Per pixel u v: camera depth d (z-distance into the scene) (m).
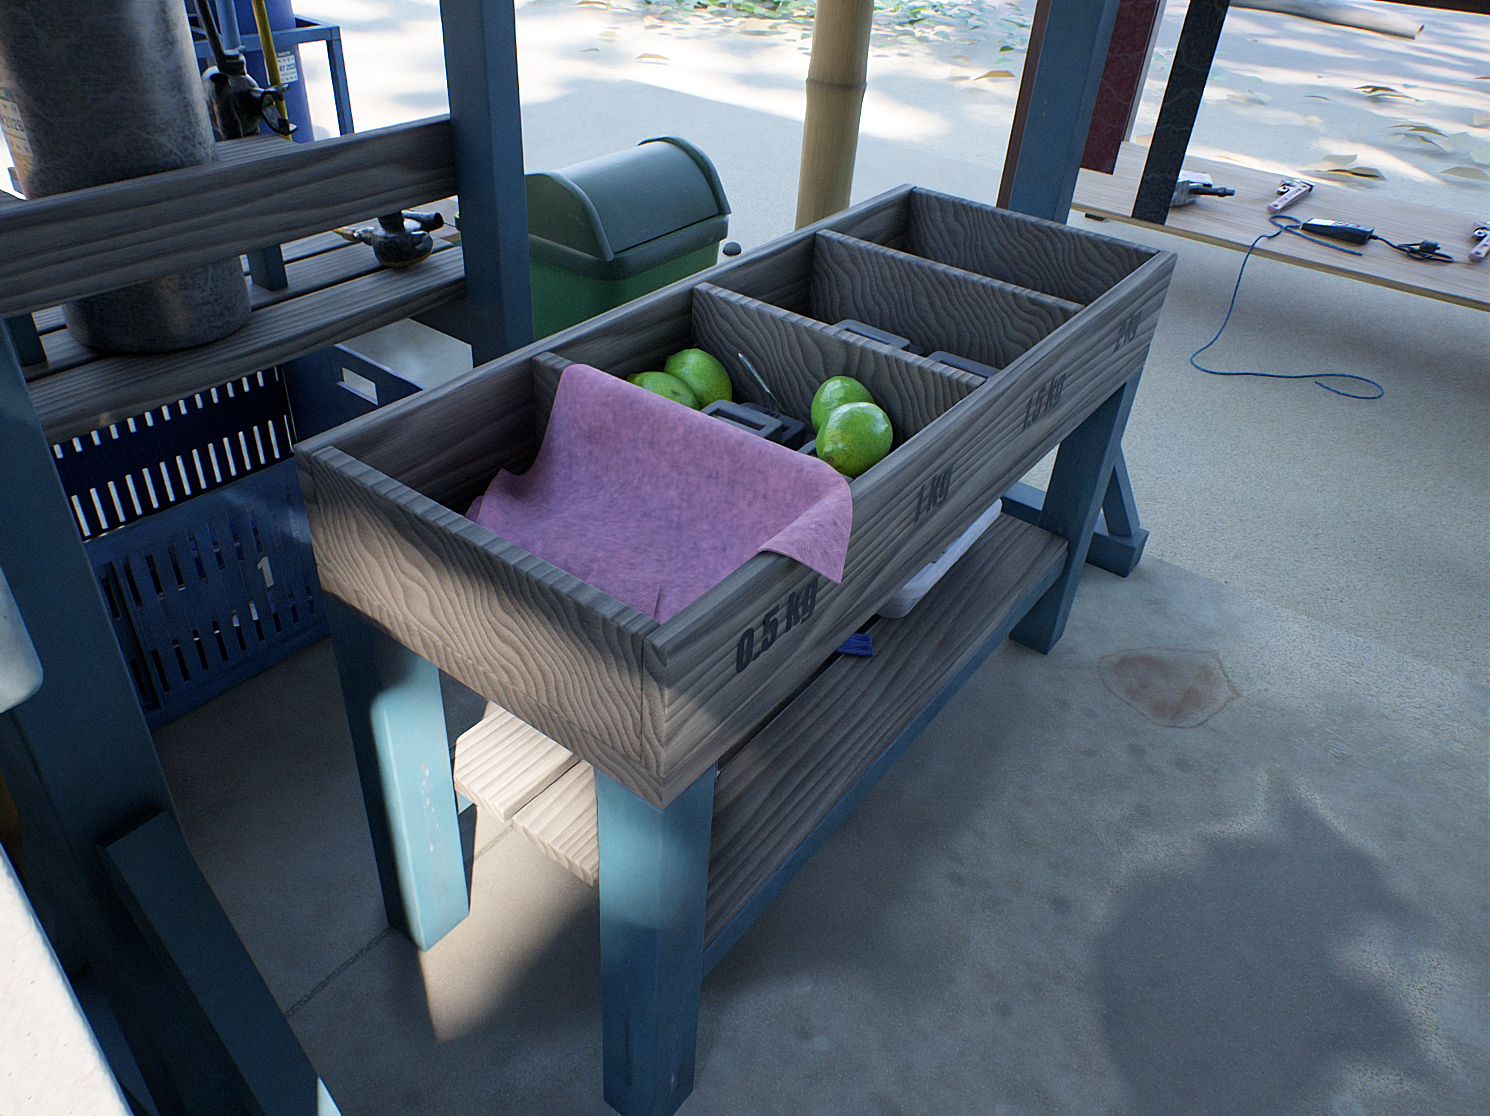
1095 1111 1.026
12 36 0.990
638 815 0.749
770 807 1.039
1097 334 1.125
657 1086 0.933
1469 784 1.401
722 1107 1.007
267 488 1.323
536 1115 0.992
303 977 1.089
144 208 1.052
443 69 4.166
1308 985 1.149
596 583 0.825
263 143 1.269
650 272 1.706
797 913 1.181
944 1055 1.061
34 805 0.642
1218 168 2.850
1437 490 2.004
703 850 0.813
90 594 0.585
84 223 1.014
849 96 1.651
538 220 1.661
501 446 0.970
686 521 0.865
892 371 1.006
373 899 1.166
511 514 0.908
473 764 1.061
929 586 1.237
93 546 1.179
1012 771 1.370
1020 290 1.147
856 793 1.106
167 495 1.656
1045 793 1.344
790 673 0.815
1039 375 1.022
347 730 1.362
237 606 1.366
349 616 0.882
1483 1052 1.101
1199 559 1.779
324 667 1.452
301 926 1.135
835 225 1.290
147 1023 0.742
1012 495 1.791
